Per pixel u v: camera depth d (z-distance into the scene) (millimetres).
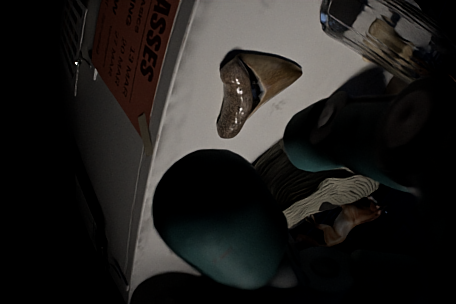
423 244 4003
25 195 1237
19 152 1088
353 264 61
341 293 55
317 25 293
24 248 1424
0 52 787
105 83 342
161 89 242
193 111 266
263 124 352
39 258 1564
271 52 278
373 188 559
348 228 654
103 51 339
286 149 93
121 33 292
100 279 2202
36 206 1327
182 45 212
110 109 345
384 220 4551
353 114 59
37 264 1582
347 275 58
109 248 462
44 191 1313
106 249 432
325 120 72
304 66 327
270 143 392
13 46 814
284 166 403
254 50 262
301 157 87
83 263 1910
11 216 1236
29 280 1613
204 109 273
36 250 1506
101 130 384
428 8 550
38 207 1341
